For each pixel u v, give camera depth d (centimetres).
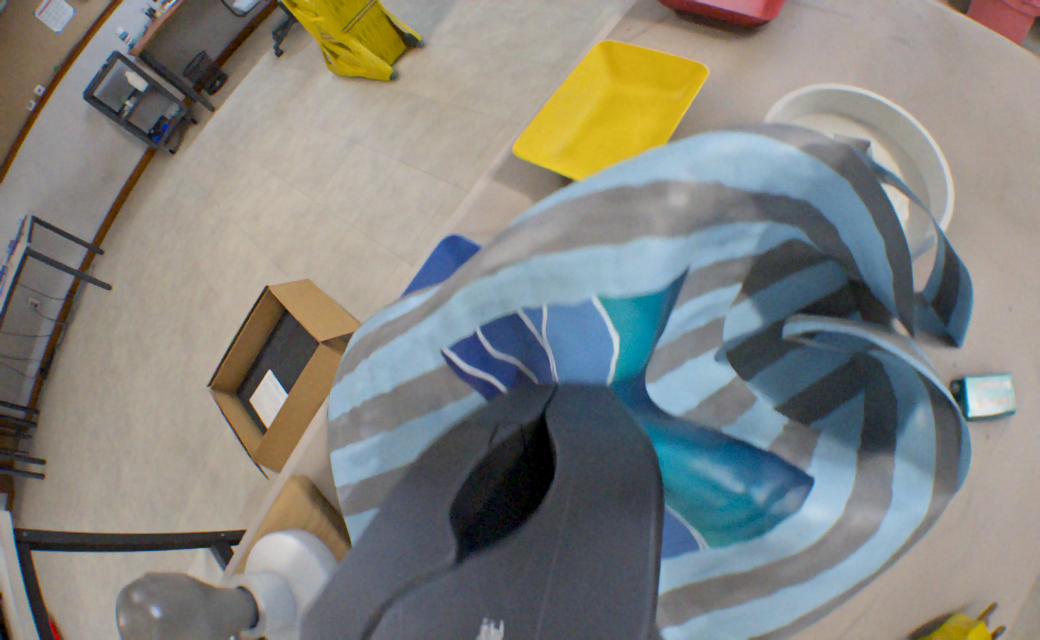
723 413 20.2
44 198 207.2
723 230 16.4
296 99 202.8
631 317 13.8
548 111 30.7
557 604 6.2
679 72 29.0
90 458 177.0
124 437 166.8
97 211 251.3
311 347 125.7
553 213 14.8
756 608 14.7
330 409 26.9
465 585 6.9
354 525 24.5
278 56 235.8
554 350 15.1
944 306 16.8
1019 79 19.8
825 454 16.5
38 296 227.8
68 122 200.4
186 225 202.5
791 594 13.9
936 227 16.1
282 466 110.1
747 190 14.1
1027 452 14.1
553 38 152.4
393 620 6.2
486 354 17.4
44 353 244.7
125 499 153.1
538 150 31.1
